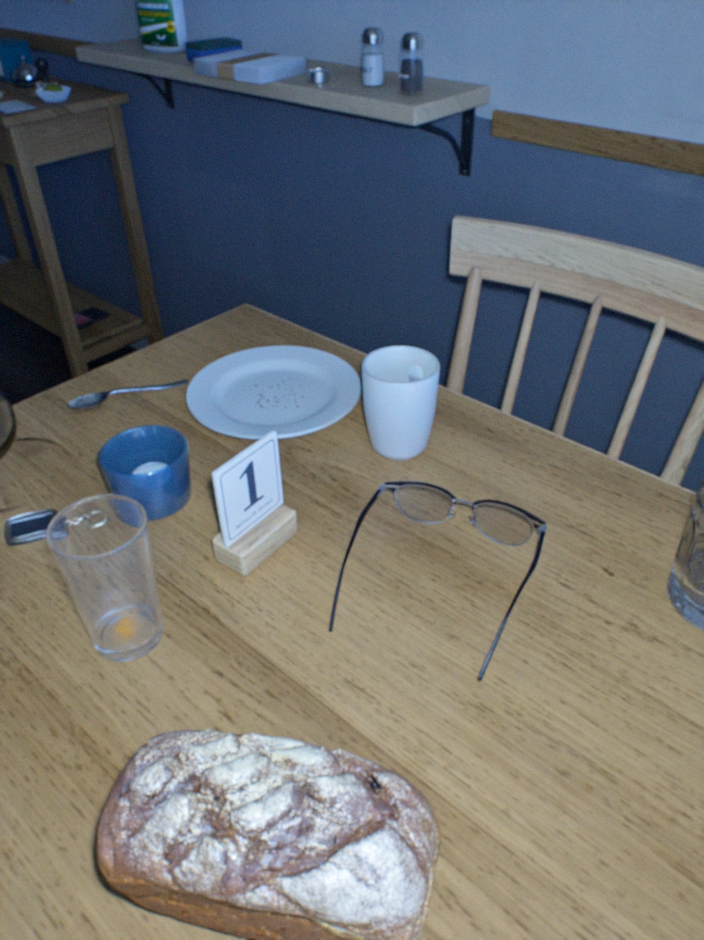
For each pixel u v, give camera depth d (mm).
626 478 719
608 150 1156
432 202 1434
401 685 536
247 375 870
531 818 458
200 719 517
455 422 800
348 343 1784
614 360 1326
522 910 417
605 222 1222
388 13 1314
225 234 1912
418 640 568
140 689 537
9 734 510
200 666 553
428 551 644
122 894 427
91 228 2357
